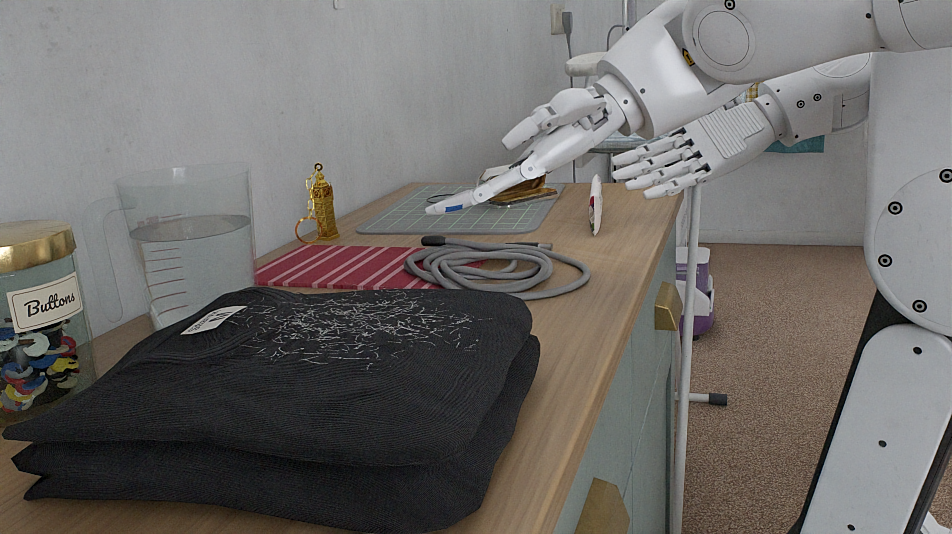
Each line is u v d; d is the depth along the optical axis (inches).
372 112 46.78
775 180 149.41
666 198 42.05
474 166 64.38
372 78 46.64
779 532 67.78
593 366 21.99
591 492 22.25
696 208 73.93
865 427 30.44
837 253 144.17
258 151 36.08
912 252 26.70
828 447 32.03
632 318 26.69
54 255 20.26
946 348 27.99
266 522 15.73
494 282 29.79
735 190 152.05
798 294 124.47
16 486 17.58
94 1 26.86
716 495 73.54
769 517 69.88
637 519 33.18
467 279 29.66
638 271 30.09
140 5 28.87
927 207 26.09
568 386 20.87
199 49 32.02
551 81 88.01
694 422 87.02
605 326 24.84
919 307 26.95
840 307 118.02
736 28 23.96
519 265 31.74
